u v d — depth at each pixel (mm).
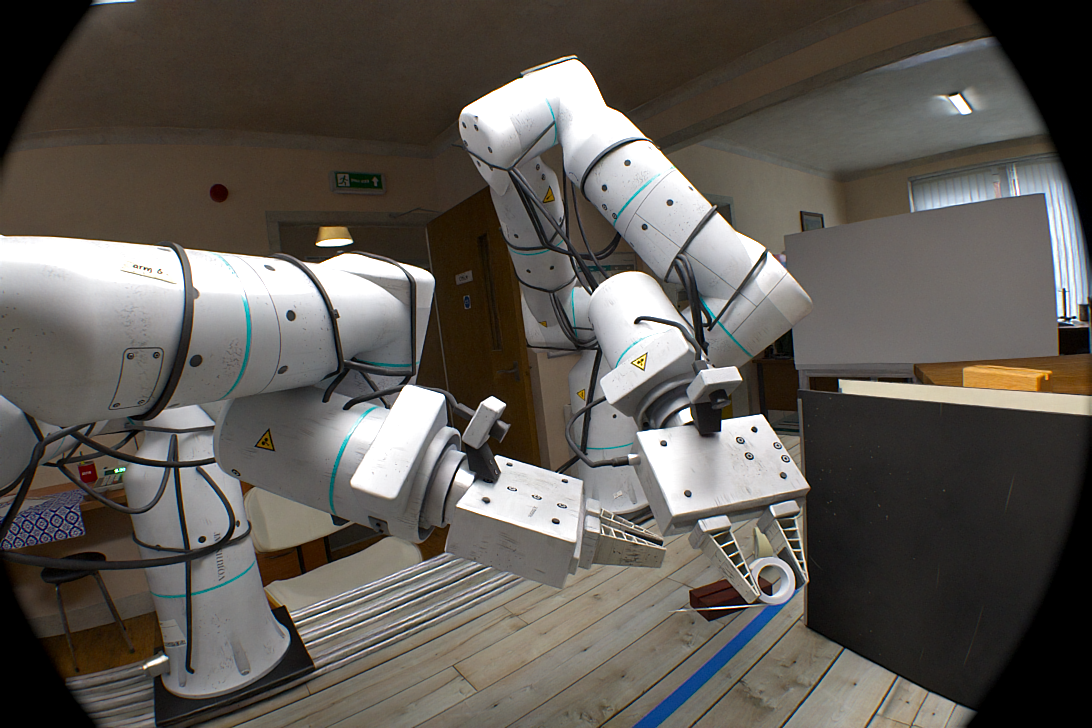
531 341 921
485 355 2908
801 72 2276
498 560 335
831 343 2230
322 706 505
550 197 712
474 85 2512
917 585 411
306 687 538
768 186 4353
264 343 314
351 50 2014
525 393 2603
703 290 586
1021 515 322
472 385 3110
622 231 612
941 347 1869
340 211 2978
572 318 890
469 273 2917
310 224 2929
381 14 1797
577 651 565
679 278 590
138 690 496
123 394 239
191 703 473
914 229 1884
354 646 586
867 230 2031
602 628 604
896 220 1933
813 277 2251
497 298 2697
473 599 693
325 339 364
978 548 357
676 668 512
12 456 256
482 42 2108
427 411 378
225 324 285
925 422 394
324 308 363
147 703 492
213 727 468
